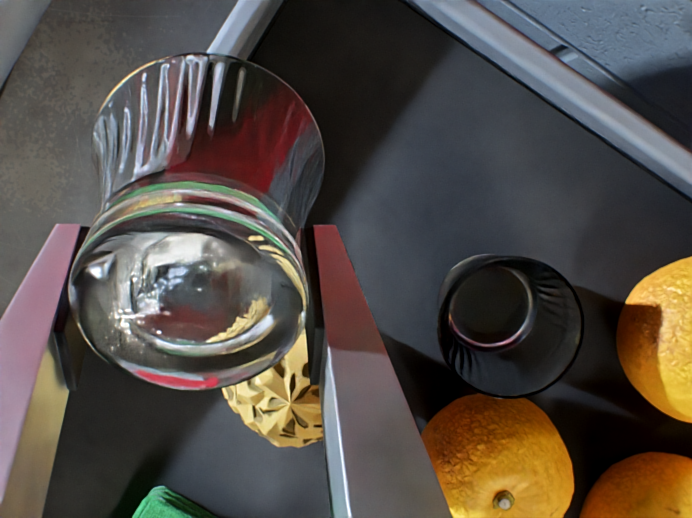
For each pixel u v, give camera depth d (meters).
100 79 1.171
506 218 0.348
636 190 0.345
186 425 0.367
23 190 1.200
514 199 0.347
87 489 0.373
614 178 0.344
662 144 0.316
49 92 1.176
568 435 0.363
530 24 0.571
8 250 1.215
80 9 1.157
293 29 0.338
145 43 1.162
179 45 1.161
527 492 0.306
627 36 0.470
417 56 0.339
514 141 0.343
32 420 0.126
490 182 0.346
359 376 0.134
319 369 0.153
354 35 0.338
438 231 0.350
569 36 0.540
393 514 0.113
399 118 0.343
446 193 0.347
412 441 0.124
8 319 0.139
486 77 0.339
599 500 0.332
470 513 0.308
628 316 0.320
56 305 0.143
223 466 0.369
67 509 0.375
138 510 0.360
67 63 1.169
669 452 0.363
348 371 0.135
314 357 0.151
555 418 0.362
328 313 0.147
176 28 1.157
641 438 0.362
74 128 1.183
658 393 0.311
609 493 0.328
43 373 0.133
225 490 0.371
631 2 0.420
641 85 0.541
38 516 0.129
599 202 0.346
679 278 0.308
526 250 0.350
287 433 0.272
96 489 0.373
